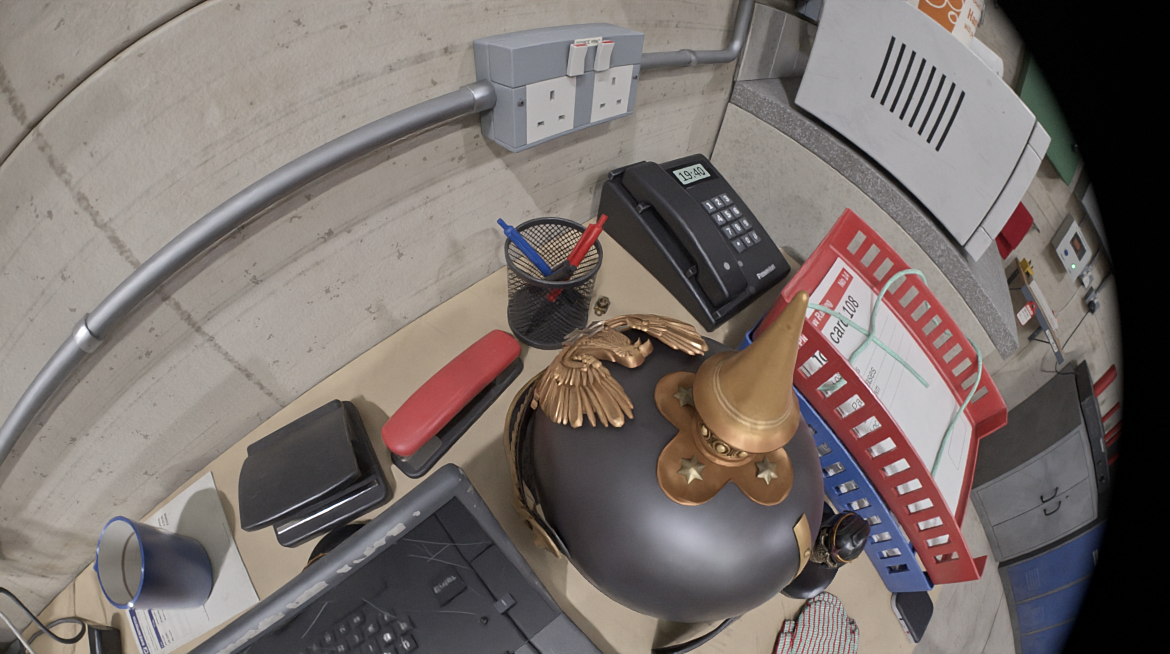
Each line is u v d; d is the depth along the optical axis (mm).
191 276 216
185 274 211
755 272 376
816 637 206
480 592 122
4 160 63
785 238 495
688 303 375
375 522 77
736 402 141
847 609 220
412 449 281
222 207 183
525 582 146
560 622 245
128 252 169
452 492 81
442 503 81
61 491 215
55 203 108
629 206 381
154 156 143
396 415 290
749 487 162
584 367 225
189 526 308
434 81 222
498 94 227
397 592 89
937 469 199
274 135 187
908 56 133
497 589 131
